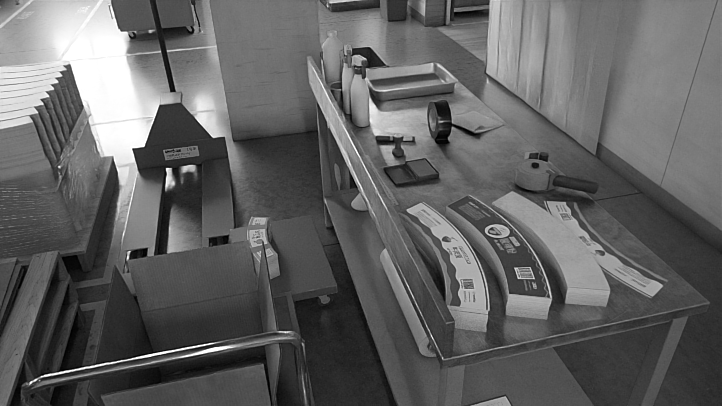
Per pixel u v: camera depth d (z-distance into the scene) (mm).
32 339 1937
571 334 1148
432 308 1110
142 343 1653
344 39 5774
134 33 6001
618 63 3113
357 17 6522
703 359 2081
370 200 1552
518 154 1809
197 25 6438
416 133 1967
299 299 2263
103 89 4735
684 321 1253
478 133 1951
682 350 2120
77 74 5089
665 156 2870
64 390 2051
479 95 4359
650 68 2879
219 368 1862
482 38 5652
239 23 3397
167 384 1231
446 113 1843
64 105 2776
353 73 2058
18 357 1705
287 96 3713
